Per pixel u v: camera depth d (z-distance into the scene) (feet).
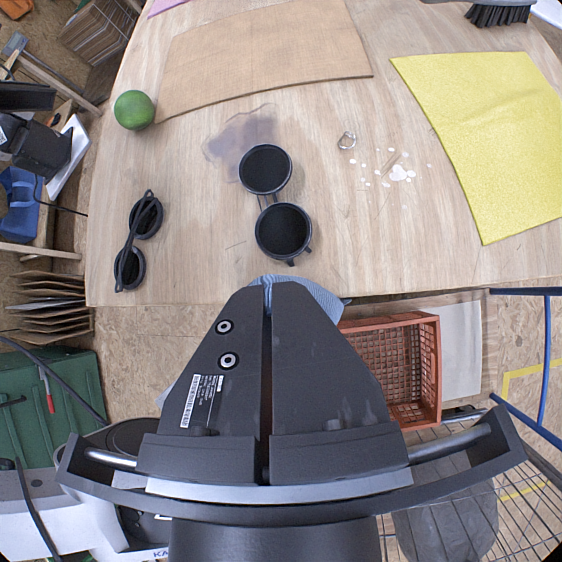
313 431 0.211
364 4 0.825
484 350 2.558
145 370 4.270
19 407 2.530
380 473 0.169
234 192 0.898
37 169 1.074
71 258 4.558
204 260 0.908
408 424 2.207
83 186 5.037
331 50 0.833
